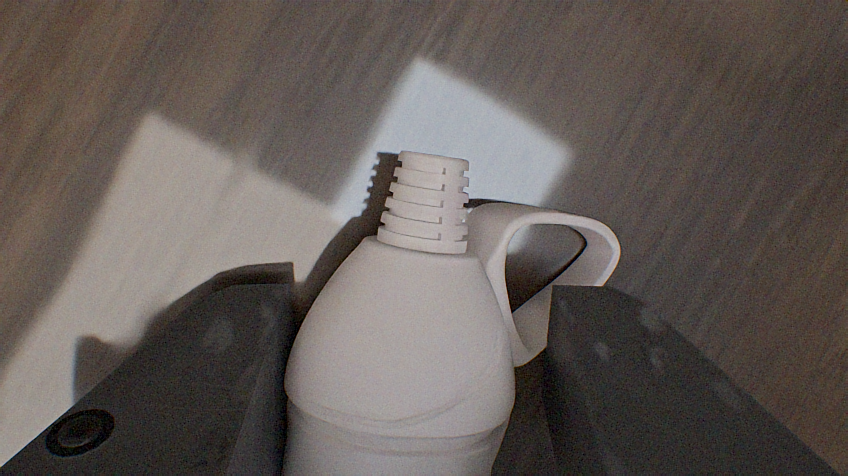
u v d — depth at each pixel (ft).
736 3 0.468
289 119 0.429
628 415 0.301
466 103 0.445
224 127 0.423
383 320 0.335
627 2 0.456
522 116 0.452
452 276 0.349
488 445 0.353
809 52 0.480
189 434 0.293
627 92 0.462
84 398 0.314
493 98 0.448
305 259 0.439
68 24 0.403
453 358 0.334
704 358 0.336
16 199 0.408
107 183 0.415
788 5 0.474
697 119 0.472
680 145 0.471
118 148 0.414
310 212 0.436
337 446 0.335
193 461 0.279
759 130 0.480
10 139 0.405
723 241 0.484
